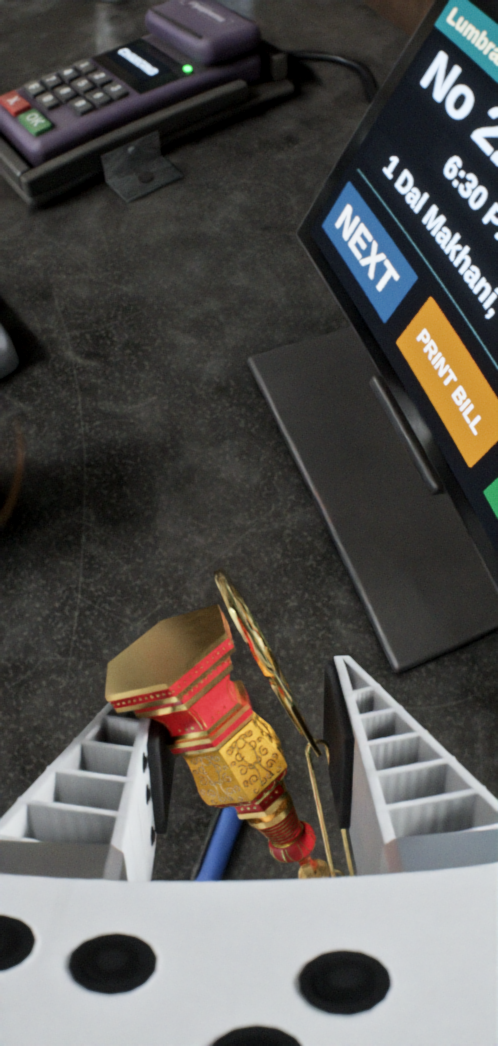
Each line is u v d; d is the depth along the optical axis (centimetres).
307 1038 5.5
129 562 34.1
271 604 33.4
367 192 31.3
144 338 38.9
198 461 36.1
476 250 27.0
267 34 51.4
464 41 24.8
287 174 44.1
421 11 48.6
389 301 31.4
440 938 6.5
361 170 31.3
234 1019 5.7
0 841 9.3
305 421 36.3
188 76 42.7
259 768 13.3
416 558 33.6
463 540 34.0
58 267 41.0
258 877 28.9
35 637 32.7
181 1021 5.7
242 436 36.6
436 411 30.4
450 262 28.2
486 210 26.1
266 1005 5.8
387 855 9.2
